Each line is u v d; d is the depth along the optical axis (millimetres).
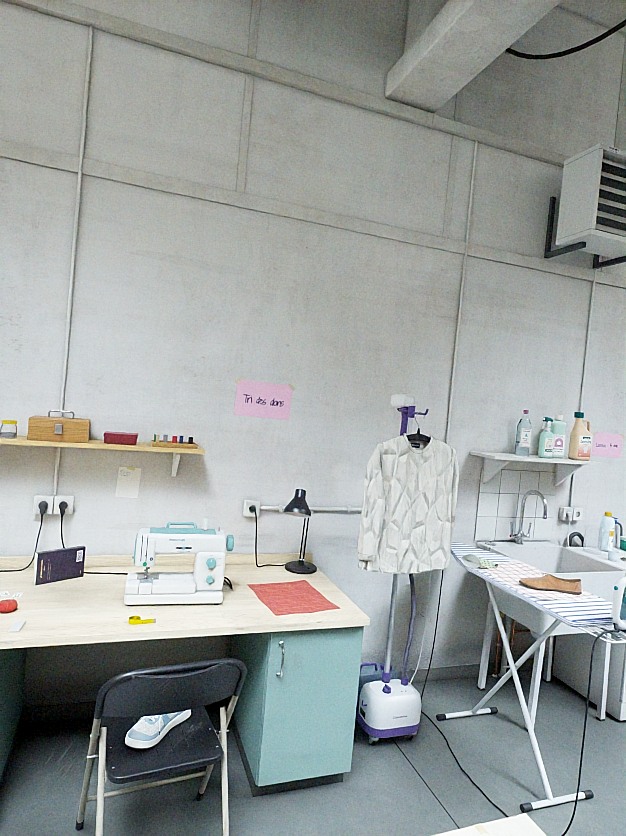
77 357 2512
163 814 2066
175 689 1665
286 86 2772
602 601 2351
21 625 1864
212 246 2692
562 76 3351
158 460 2662
